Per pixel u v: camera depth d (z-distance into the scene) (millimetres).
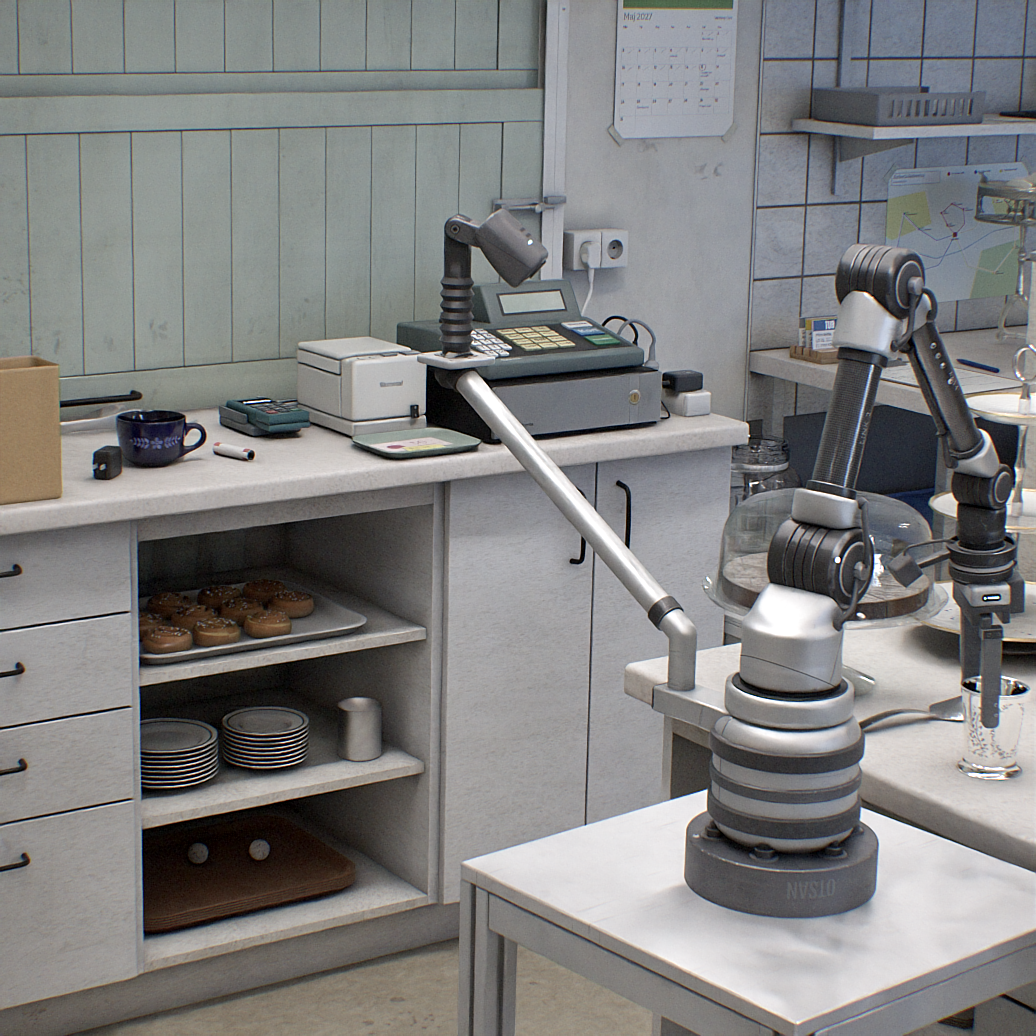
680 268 4768
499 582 3980
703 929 2053
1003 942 2045
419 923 4121
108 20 3947
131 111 3976
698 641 4258
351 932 4043
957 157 5131
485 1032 2200
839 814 2097
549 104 4440
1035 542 3031
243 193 4130
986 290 5262
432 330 4064
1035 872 2224
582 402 4007
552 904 2099
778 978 1958
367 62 4240
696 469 4172
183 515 3637
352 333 4313
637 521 4121
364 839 4223
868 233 5031
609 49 4560
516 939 2145
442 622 3954
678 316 4791
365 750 4004
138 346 4078
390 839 4144
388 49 4258
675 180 4715
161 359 4107
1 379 3394
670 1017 1996
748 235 4850
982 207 5202
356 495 3806
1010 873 2195
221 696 4336
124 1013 3821
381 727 4030
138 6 3972
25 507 3428
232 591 4026
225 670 3754
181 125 4033
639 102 4621
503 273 2336
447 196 4367
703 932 2046
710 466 4188
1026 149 5243
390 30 4253
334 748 4070
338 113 4199
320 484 3694
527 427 3954
